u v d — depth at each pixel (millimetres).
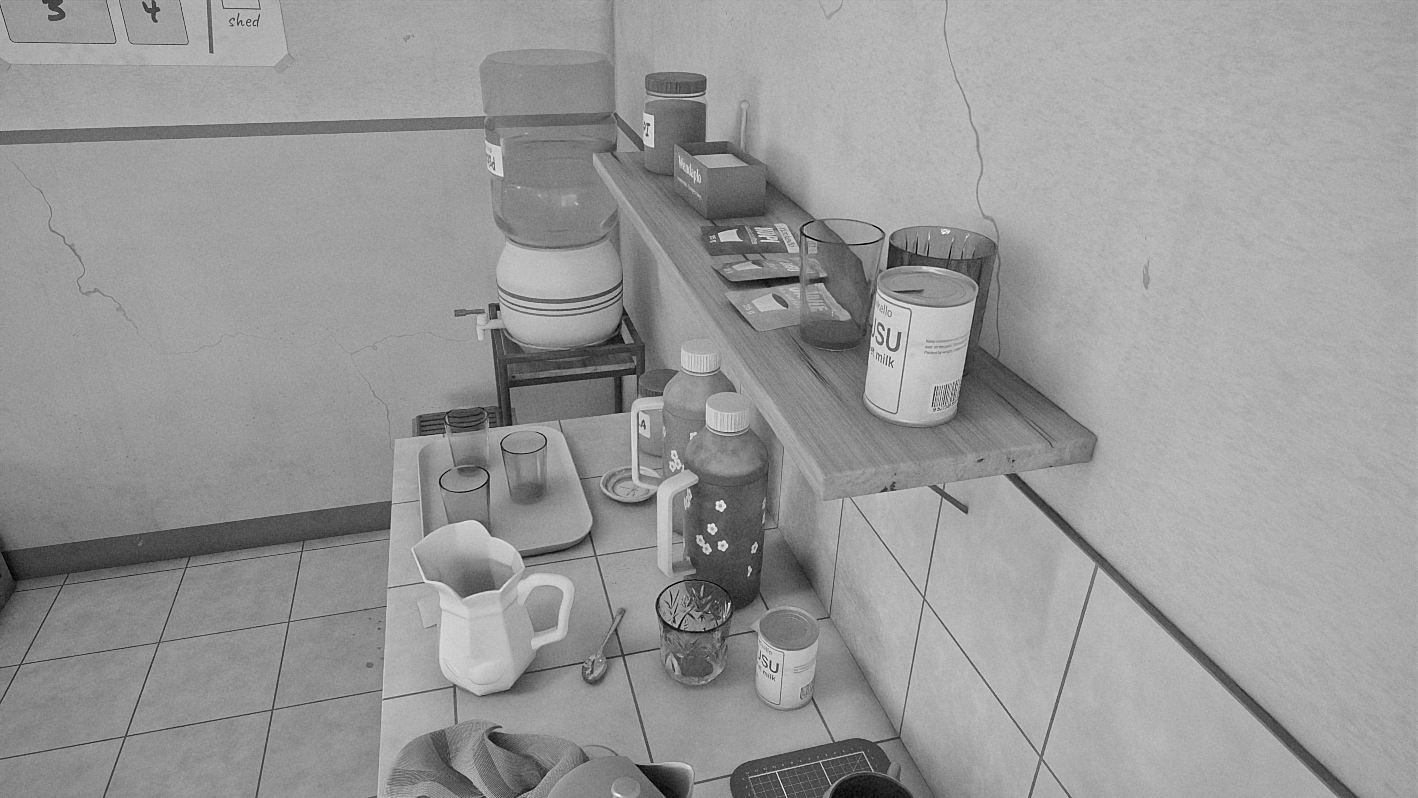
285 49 2004
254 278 2216
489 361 2488
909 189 853
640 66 1929
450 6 2055
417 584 1199
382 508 2612
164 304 2187
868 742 980
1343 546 458
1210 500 540
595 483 1422
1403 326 417
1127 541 614
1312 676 485
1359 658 457
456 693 1033
